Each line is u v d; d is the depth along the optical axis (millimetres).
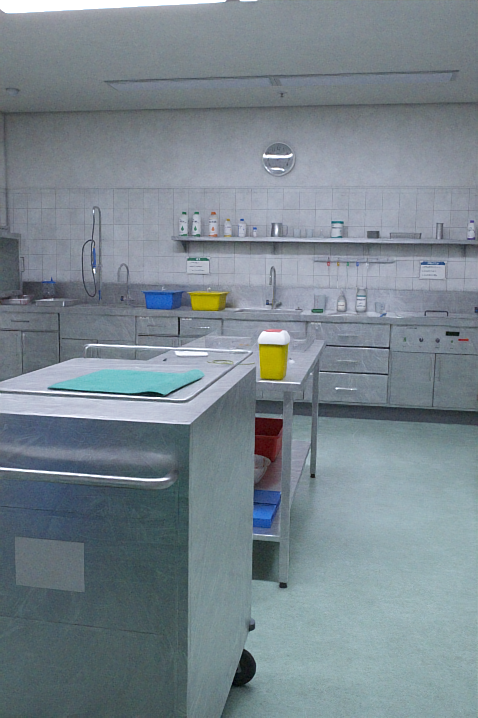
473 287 6287
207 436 1486
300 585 2874
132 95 6063
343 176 6371
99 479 1291
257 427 4265
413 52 4692
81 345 6309
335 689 2172
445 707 2091
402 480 4305
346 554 3190
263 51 4734
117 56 4909
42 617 1442
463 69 5072
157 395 1595
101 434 1366
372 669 2283
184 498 1352
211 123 6528
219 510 1647
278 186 6489
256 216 6561
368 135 6286
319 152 6383
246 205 6565
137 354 6224
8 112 6850
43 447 1393
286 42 4532
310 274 6538
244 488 1988
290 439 2759
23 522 1422
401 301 6390
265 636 2475
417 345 5769
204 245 6686
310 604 2715
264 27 4250
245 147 6499
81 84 5710
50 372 1908
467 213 6217
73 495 1394
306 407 6086
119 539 1388
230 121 6494
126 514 1378
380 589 2850
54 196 6898
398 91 5755
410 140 6226
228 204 6595
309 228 6486
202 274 6726
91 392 1630
